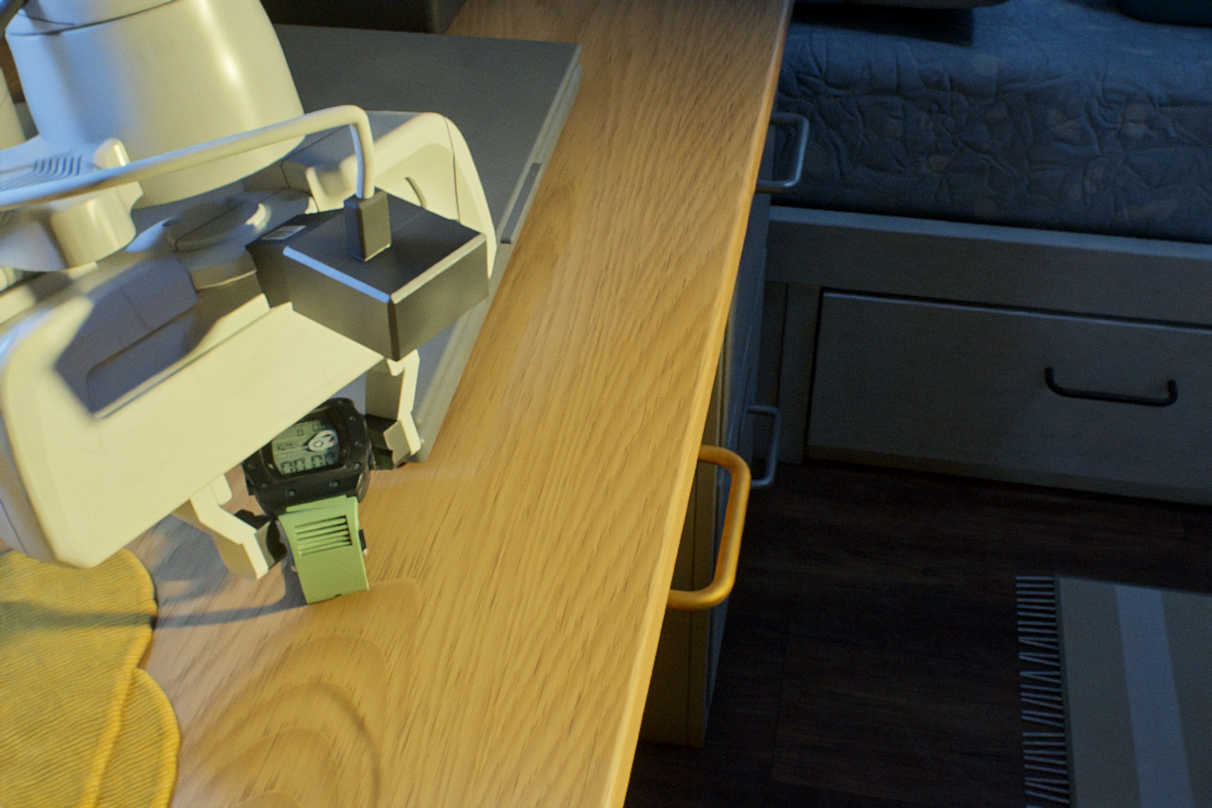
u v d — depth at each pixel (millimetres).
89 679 451
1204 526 1523
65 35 356
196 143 372
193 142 372
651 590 488
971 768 1286
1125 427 1475
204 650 470
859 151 1353
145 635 471
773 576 1477
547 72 739
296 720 447
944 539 1515
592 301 623
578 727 443
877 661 1386
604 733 441
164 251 390
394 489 530
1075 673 1362
